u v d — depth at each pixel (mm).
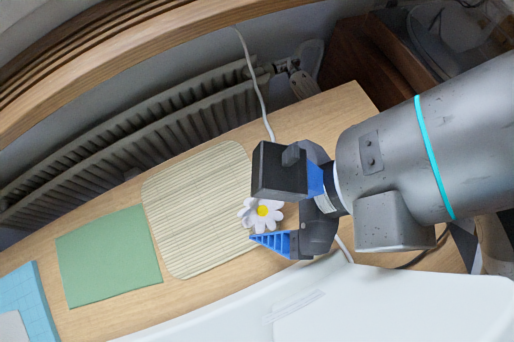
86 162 429
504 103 83
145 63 436
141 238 337
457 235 784
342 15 550
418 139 125
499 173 90
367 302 123
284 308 198
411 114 133
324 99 406
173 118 456
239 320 228
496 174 92
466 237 779
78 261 323
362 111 399
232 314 230
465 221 897
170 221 343
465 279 79
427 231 157
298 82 485
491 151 91
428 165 120
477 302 61
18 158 429
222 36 470
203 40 457
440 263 314
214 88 535
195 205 350
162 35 256
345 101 405
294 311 178
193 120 494
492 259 168
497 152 88
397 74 452
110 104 479
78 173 432
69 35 275
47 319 278
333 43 568
